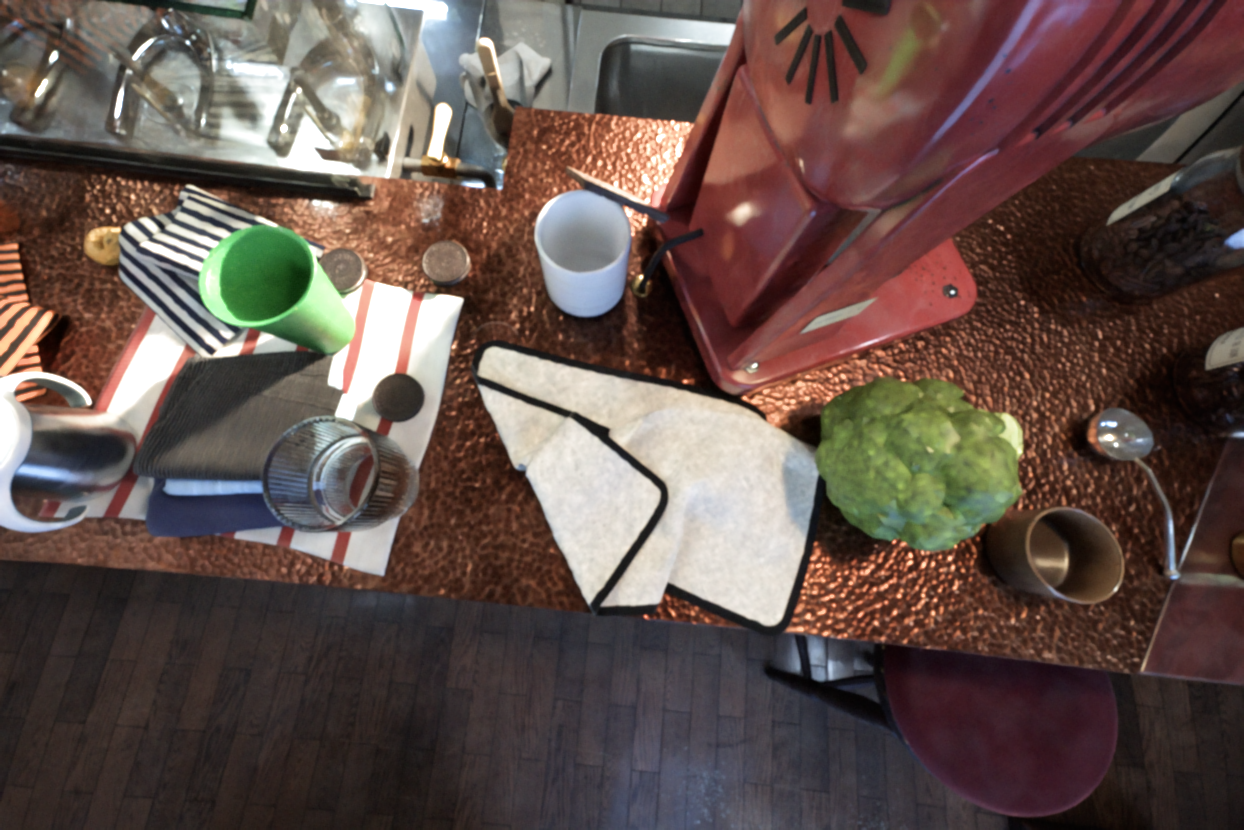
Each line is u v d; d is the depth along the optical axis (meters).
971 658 0.726
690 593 0.422
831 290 0.300
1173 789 1.318
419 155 0.604
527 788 1.285
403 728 1.311
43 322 0.455
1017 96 0.174
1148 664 0.419
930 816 1.291
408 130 0.568
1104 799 1.310
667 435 0.449
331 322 0.418
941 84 0.177
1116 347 0.484
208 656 1.343
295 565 0.423
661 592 0.415
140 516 0.428
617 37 0.824
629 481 0.437
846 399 0.403
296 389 0.429
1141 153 0.794
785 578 0.426
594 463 0.426
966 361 0.478
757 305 0.393
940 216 0.242
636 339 0.476
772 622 0.418
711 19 1.872
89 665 1.334
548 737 1.313
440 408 0.457
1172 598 0.432
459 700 1.328
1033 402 0.469
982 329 0.485
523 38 0.841
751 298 0.379
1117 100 0.195
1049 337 0.485
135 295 0.476
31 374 0.404
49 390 0.454
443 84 0.817
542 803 1.279
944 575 0.432
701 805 1.284
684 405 0.460
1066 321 0.489
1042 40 0.158
